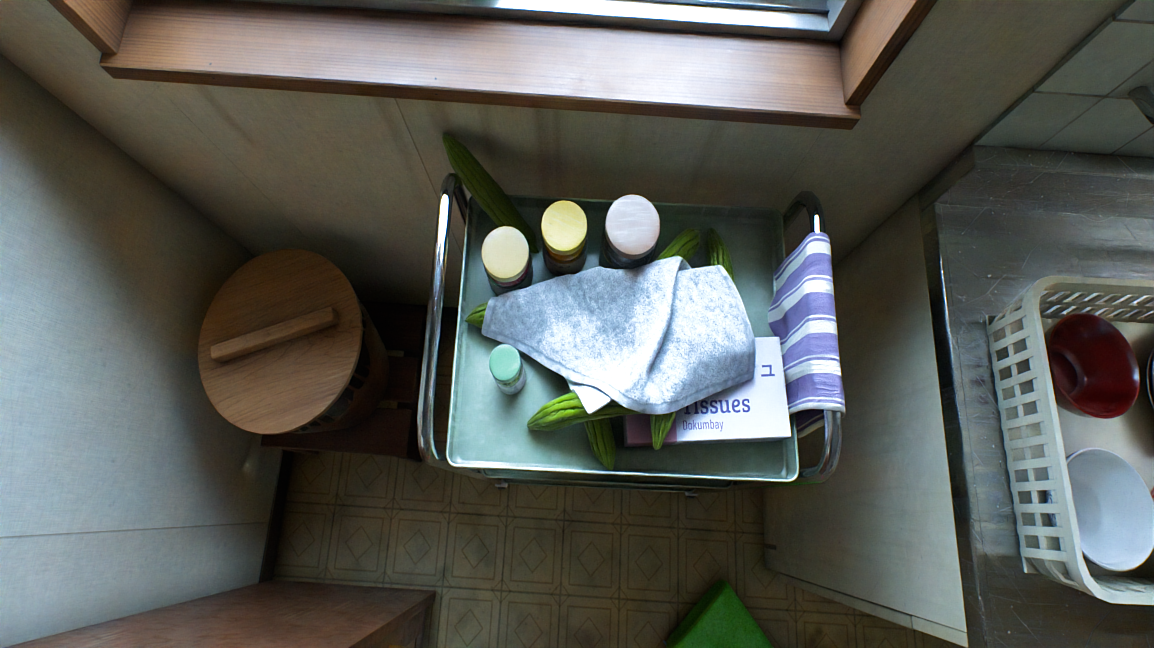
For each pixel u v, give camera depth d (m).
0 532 0.734
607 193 0.928
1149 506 0.666
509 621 1.402
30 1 0.624
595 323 0.768
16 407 0.747
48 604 0.807
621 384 0.712
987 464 0.733
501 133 0.794
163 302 1.003
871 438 0.960
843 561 1.037
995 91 0.659
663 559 1.444
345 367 1.017
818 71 0.693
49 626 0.811
